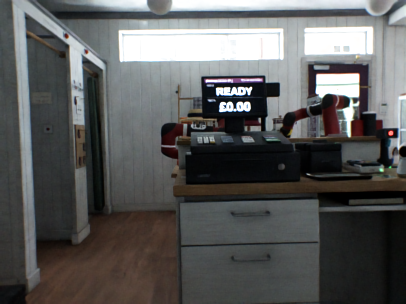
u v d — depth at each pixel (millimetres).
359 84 5151
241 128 1492
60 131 3727
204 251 1266
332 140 1807
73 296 2452
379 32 5114
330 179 1286
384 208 1320
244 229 1267
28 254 2550
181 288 1293
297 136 5151
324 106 2452
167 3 3298
